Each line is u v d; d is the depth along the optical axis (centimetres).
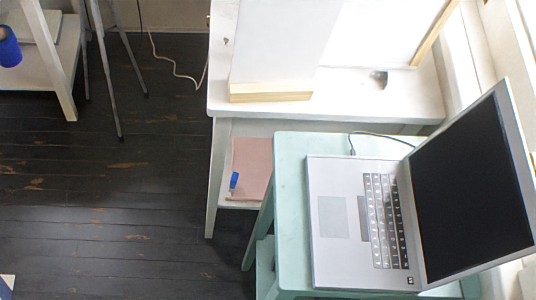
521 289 67.9
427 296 75.3
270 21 73.8
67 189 171.7
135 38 198.9
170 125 181.1
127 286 156.9
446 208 70.6
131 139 179.1
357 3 79.4
